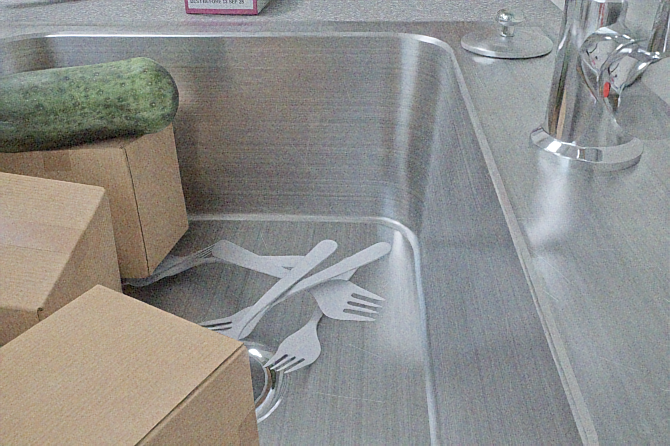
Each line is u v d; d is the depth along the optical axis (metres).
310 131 0.561
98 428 0.251
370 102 0.545
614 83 0.235
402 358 0.434
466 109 0.378
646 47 0.232
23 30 0.540
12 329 0.336
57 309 0.347
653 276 0.221
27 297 0.330
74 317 0.314
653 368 0.183
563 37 0.285
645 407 0.170
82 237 0.368
